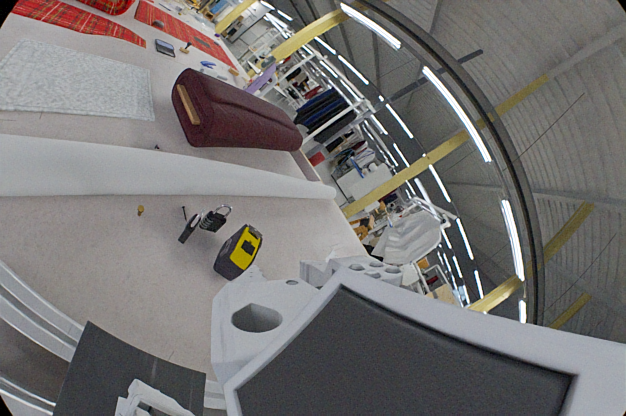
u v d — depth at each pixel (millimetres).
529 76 1522
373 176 2575
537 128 2216
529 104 2047
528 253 4387
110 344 69
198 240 308
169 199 286
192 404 96
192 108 361
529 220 1709
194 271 267
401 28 1882
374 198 2747
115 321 105
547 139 1986
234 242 301
